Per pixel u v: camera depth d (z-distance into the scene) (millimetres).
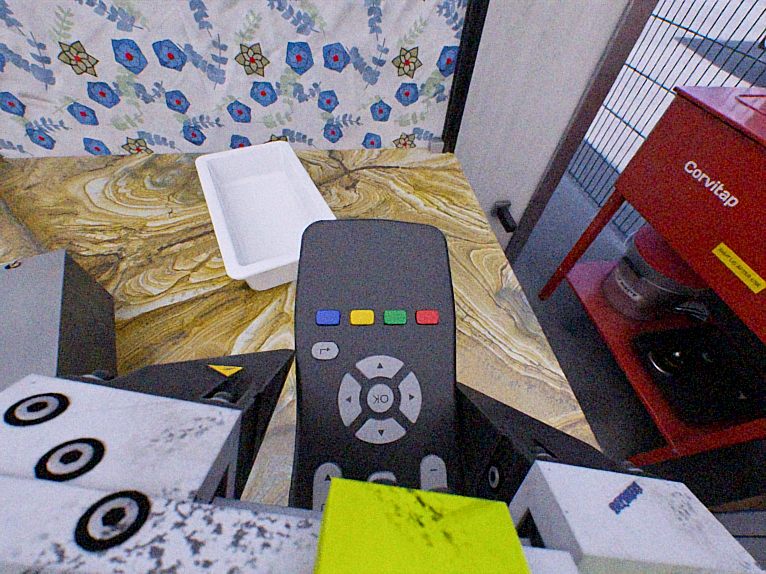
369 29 578
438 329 127
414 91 674
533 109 926
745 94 789
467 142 977
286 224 568
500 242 1376
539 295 1486
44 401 58
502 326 476
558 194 2017
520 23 751
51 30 513
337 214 608
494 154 1025
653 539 63
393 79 650
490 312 490
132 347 419
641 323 1169
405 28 584
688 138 791
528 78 854
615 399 1210
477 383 419
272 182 641
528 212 1236
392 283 129
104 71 567
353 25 570
